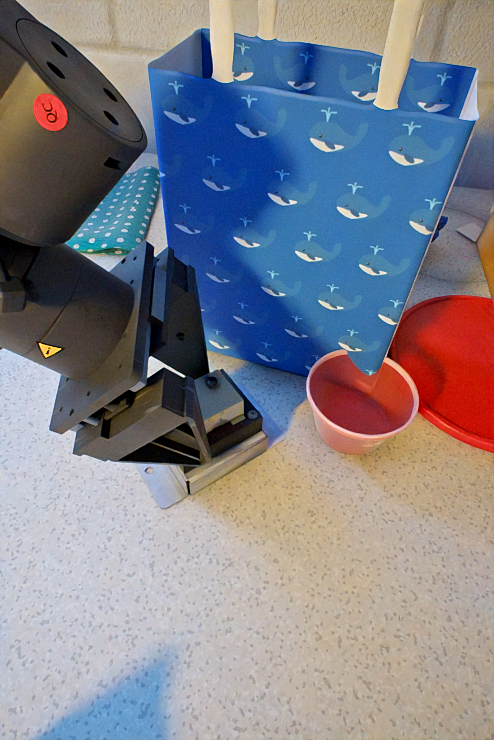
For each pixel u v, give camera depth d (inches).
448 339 17.82
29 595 11.75
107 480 13.84
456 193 25.53
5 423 14.96
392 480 14.23
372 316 13.72
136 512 13.25
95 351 9.38
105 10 22.77
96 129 6.43
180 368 13.86
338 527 13.21
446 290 20.16
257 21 22.27
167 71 10.48
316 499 13.73
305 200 11.69
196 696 10.56
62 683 10.61
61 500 13.39
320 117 10.17
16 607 11.57
